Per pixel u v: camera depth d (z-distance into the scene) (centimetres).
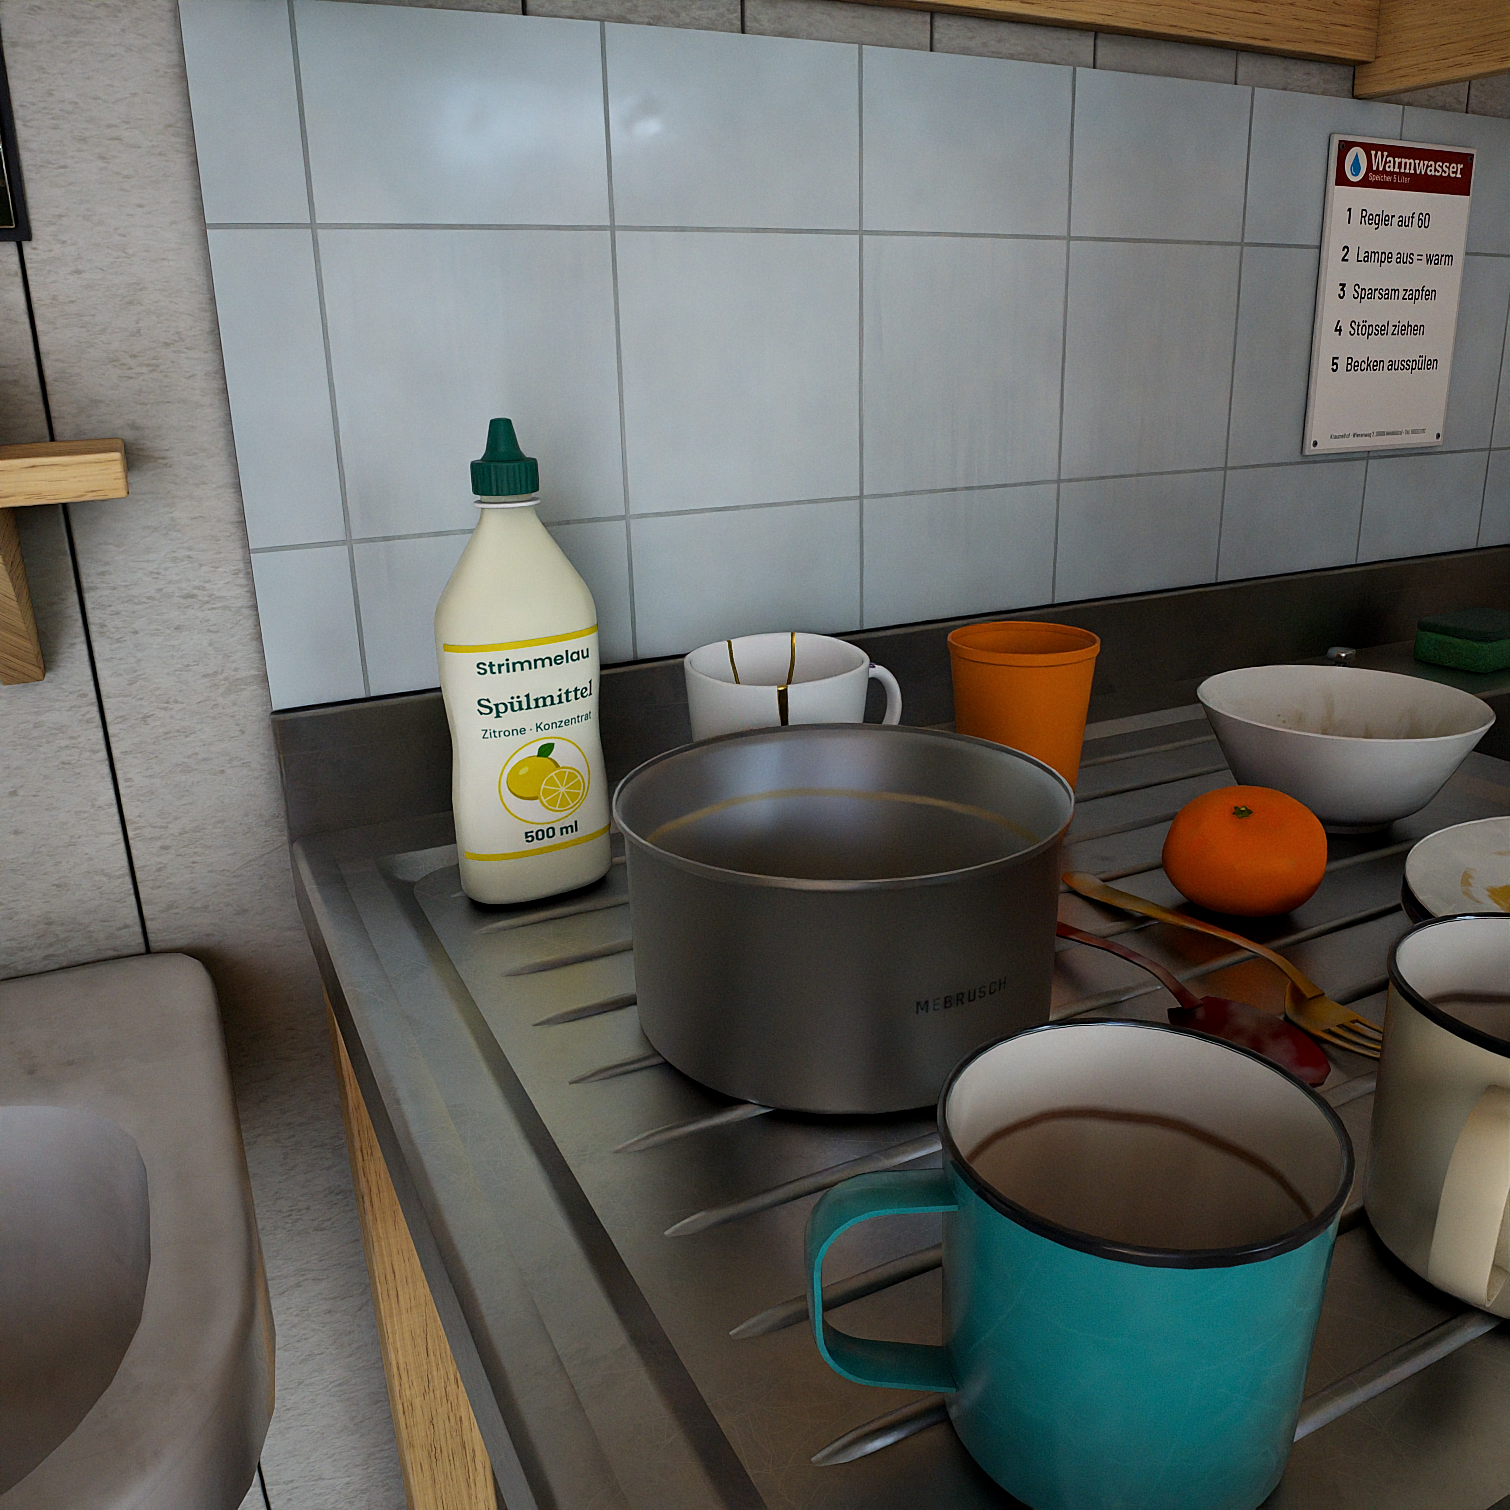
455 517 64.6
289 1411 75.3
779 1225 36.3
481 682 53.9
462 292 61.8
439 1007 47.8
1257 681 70.6
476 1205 36.3
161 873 63.5
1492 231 93.3
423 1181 37.5
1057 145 74.5
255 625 62.4
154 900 63.7
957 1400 28.0
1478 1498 26.7
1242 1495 25.6
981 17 70.9
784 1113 41.7
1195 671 90.6
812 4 66.4
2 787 59.1
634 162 63.7
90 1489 32.7
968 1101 29.8
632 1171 38.9
